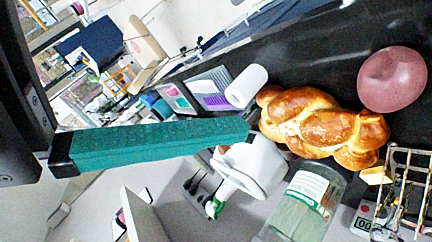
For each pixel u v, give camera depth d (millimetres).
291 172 542
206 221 716
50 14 4220
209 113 642
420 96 174
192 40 1926
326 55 220
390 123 222
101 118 3885
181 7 1646
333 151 273
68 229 1470
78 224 1424
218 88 458
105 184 1782
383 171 214
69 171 77
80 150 77
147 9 2046
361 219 350
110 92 3850
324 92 249
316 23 200
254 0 1137
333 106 245
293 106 254
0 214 1384
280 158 468
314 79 258
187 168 1108
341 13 175
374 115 195
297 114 261
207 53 767
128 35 1758
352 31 180
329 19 187
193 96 626
